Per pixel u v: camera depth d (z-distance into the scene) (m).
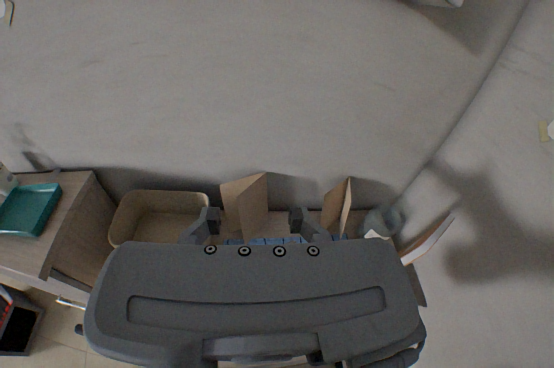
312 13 0.179
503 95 0.209
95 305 0.055
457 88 0.265
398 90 0.279
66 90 0.164
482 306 0.248
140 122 0.261
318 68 0.246
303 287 0.093
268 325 0.077
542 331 0.111
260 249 0.110
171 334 0.061
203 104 0.267
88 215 0.290
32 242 0.160
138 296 0.073
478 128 0.284
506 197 0.231
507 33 0.147
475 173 0.304
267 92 0.270
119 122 0.248
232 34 0.191
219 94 0.260
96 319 0.050
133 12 0.129
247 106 0.285
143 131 0.277
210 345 0.059
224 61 0.220
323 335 0.073
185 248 0.102
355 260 0.110
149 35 0.161
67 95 0.171
